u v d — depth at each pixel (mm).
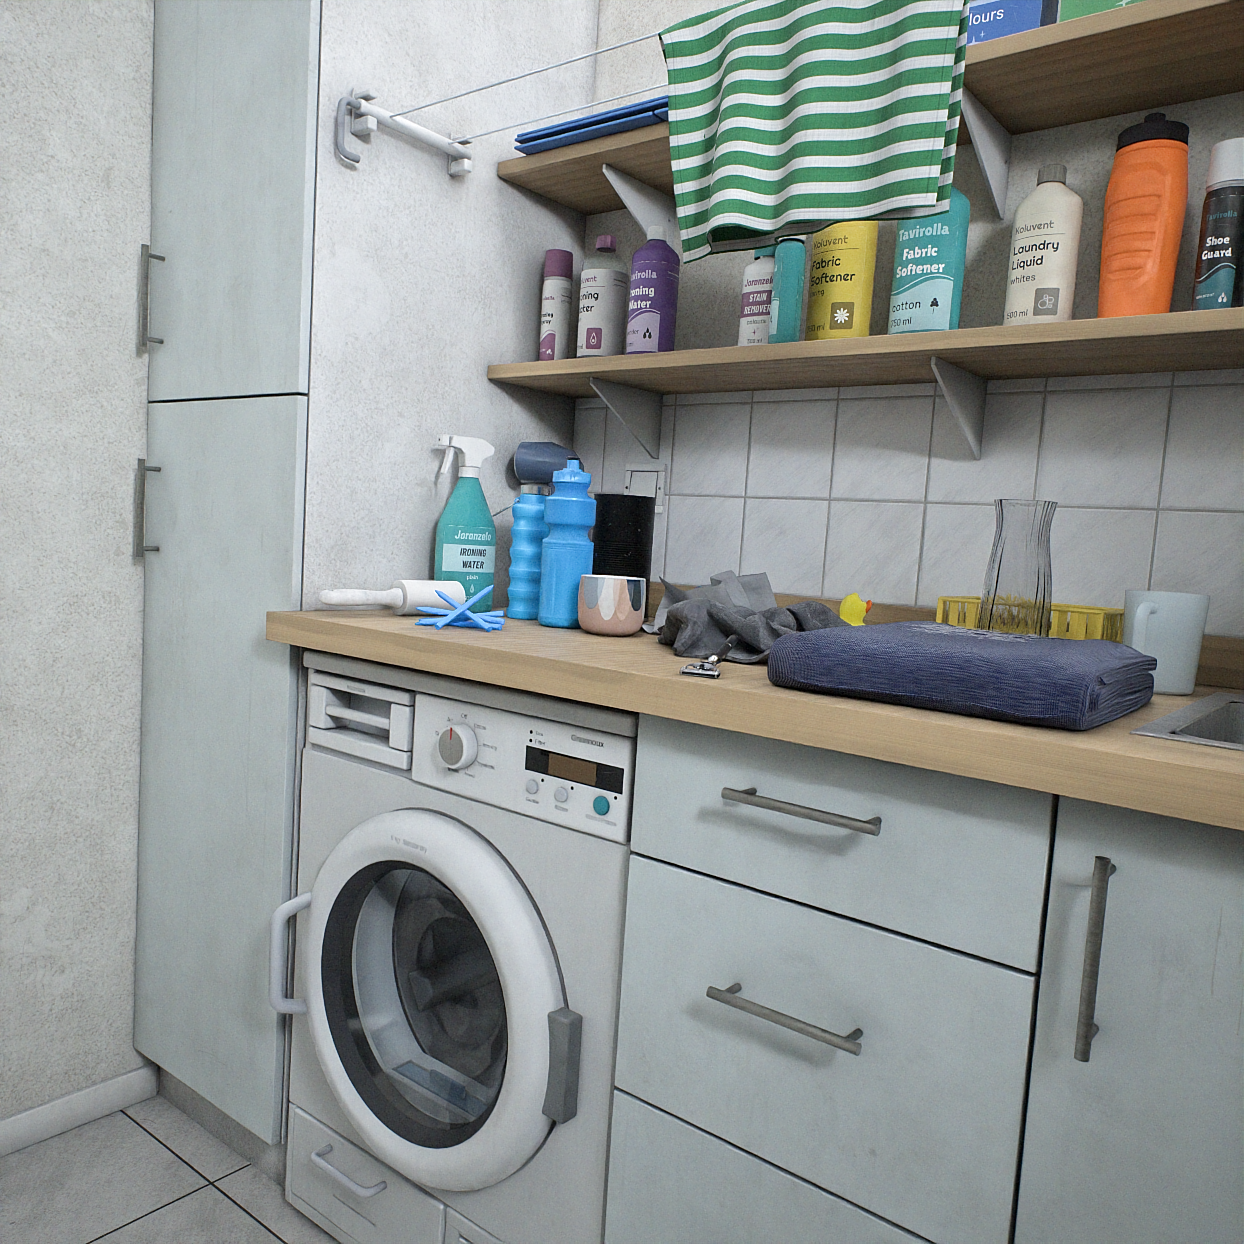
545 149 1595
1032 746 789
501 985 1181
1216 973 754
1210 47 1121
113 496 1667
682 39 1107
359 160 1430
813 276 1431
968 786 862
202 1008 1640
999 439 1404
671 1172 1070
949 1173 884
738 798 962
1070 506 1350
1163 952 775
